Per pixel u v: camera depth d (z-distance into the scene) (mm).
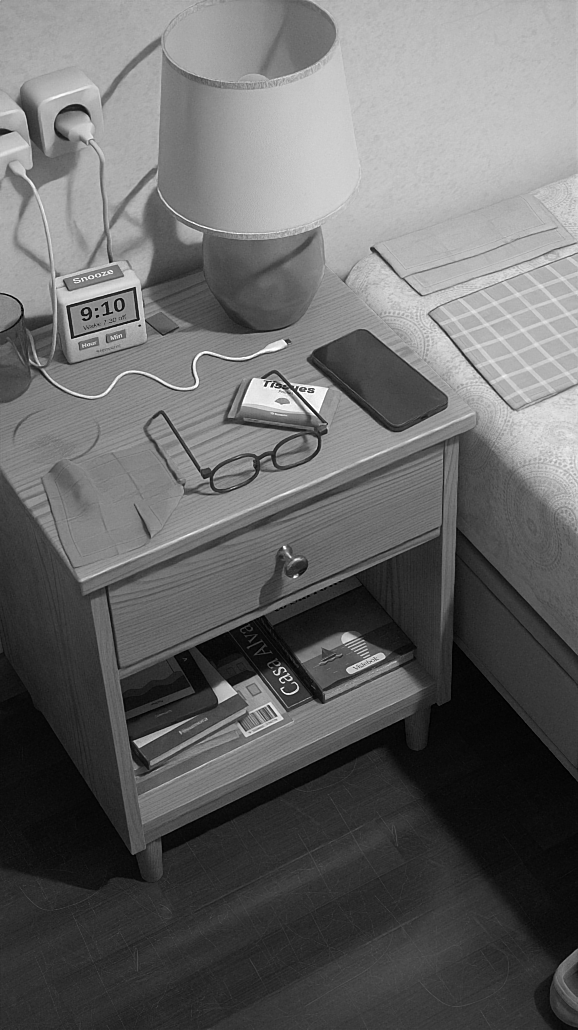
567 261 2157
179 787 2099
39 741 2322
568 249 2178
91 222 2003
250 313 1973
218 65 1928
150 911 2136
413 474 1929
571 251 2175
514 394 1991
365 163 2154
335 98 1811
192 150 1814
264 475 1845
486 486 2020
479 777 2254
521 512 1972
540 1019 2018
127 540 1786
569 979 2032
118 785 2003
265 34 1908
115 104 1927
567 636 1999
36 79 1856
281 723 2151
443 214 2269
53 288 1841
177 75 1782
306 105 1781
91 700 1960
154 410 1923
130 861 2187
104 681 1877
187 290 2066
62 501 1829
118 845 2204
